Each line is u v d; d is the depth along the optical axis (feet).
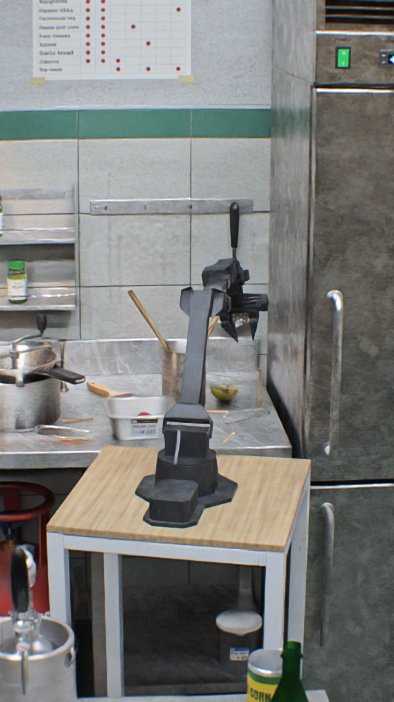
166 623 11.912
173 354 10.938
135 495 9.071
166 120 11.523
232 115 11.559
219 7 11.301
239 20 11.348
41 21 11.201
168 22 11.298
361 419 9.990
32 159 11.519
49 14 11.190
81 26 11.244
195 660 11.247
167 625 11.874
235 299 10.523
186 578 12.771
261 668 6.425
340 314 9.545
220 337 12.048
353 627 10.491
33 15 11.180
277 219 11.224
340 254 9.617
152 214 11.749
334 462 10.069
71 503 8.922
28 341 11.896
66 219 11.696
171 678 10.943
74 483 12.399
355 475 10.115
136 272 11.883
